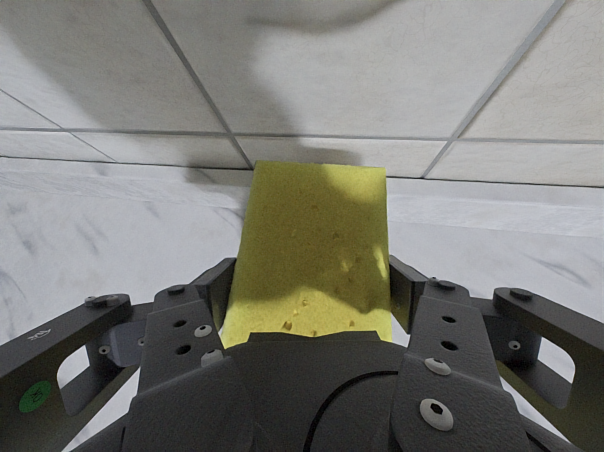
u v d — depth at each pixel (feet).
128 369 0.213
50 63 0.393
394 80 0.337
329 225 0.330
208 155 0.613
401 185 0.566
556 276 0.632
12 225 0.947
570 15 0.242
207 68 0.360
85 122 0.544
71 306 0.799
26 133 0.637
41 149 0.718
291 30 0.291
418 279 0.258
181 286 0.231
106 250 0.851
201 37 0.315
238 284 0.305
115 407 0.679
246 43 0.314
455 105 0.363
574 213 0.523
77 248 0.870
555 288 0.624
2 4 0.310
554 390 0.179
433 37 0.277
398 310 0.290
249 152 0.571
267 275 0.308
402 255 0.703
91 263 0.842
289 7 0.268
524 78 0.309
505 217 0.592
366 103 0.382
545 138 0.404
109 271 0.822
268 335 0.166
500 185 0.533
